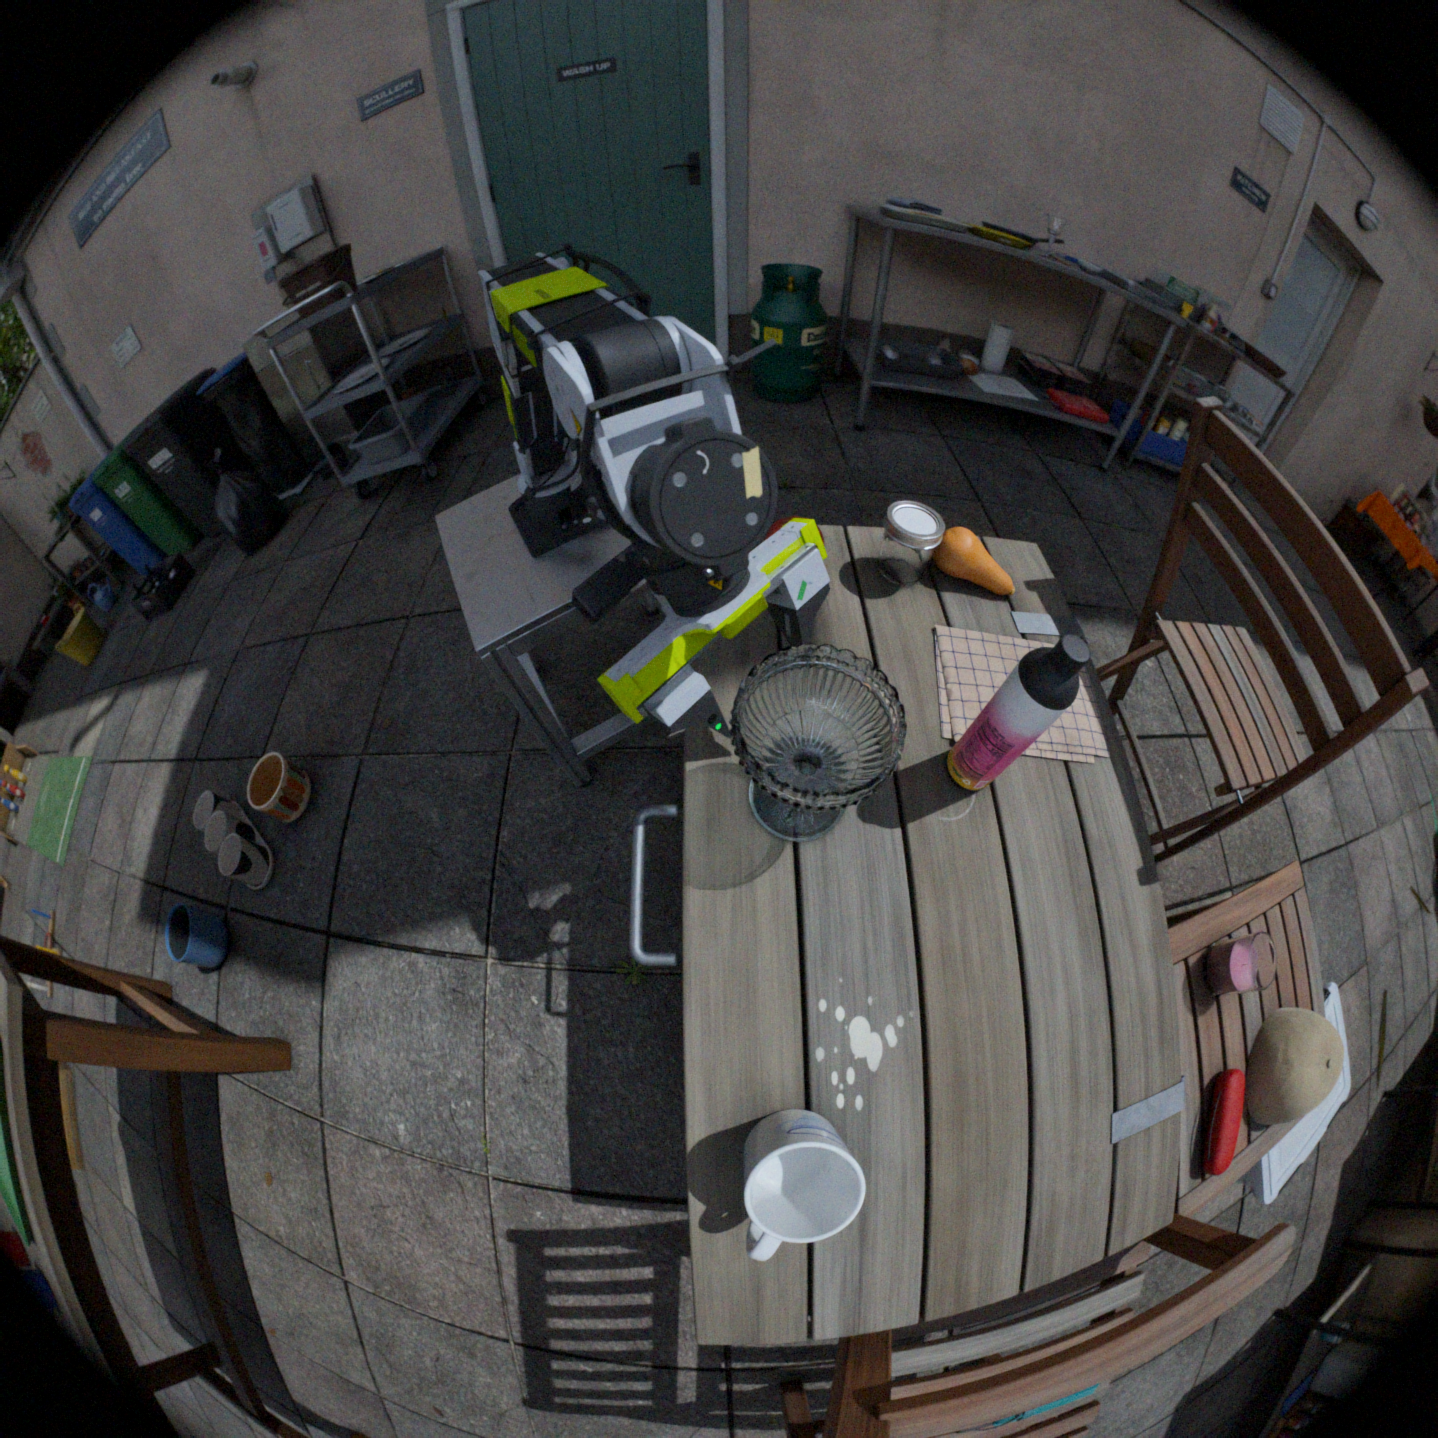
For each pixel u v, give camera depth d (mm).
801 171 1074
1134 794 468
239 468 1590
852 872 441
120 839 928
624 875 973
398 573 1388
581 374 192
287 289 729
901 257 1395
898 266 1437
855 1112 346
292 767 975
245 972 812
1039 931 409
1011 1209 287
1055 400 1553
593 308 209
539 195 1079
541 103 689
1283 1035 349
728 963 406
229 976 799
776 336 1516
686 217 1266
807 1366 483
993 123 716
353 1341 365
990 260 1325
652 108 795
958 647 546
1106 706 519
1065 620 576
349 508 1613
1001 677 529
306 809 1020
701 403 209
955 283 1467
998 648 547
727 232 1333
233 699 1187
